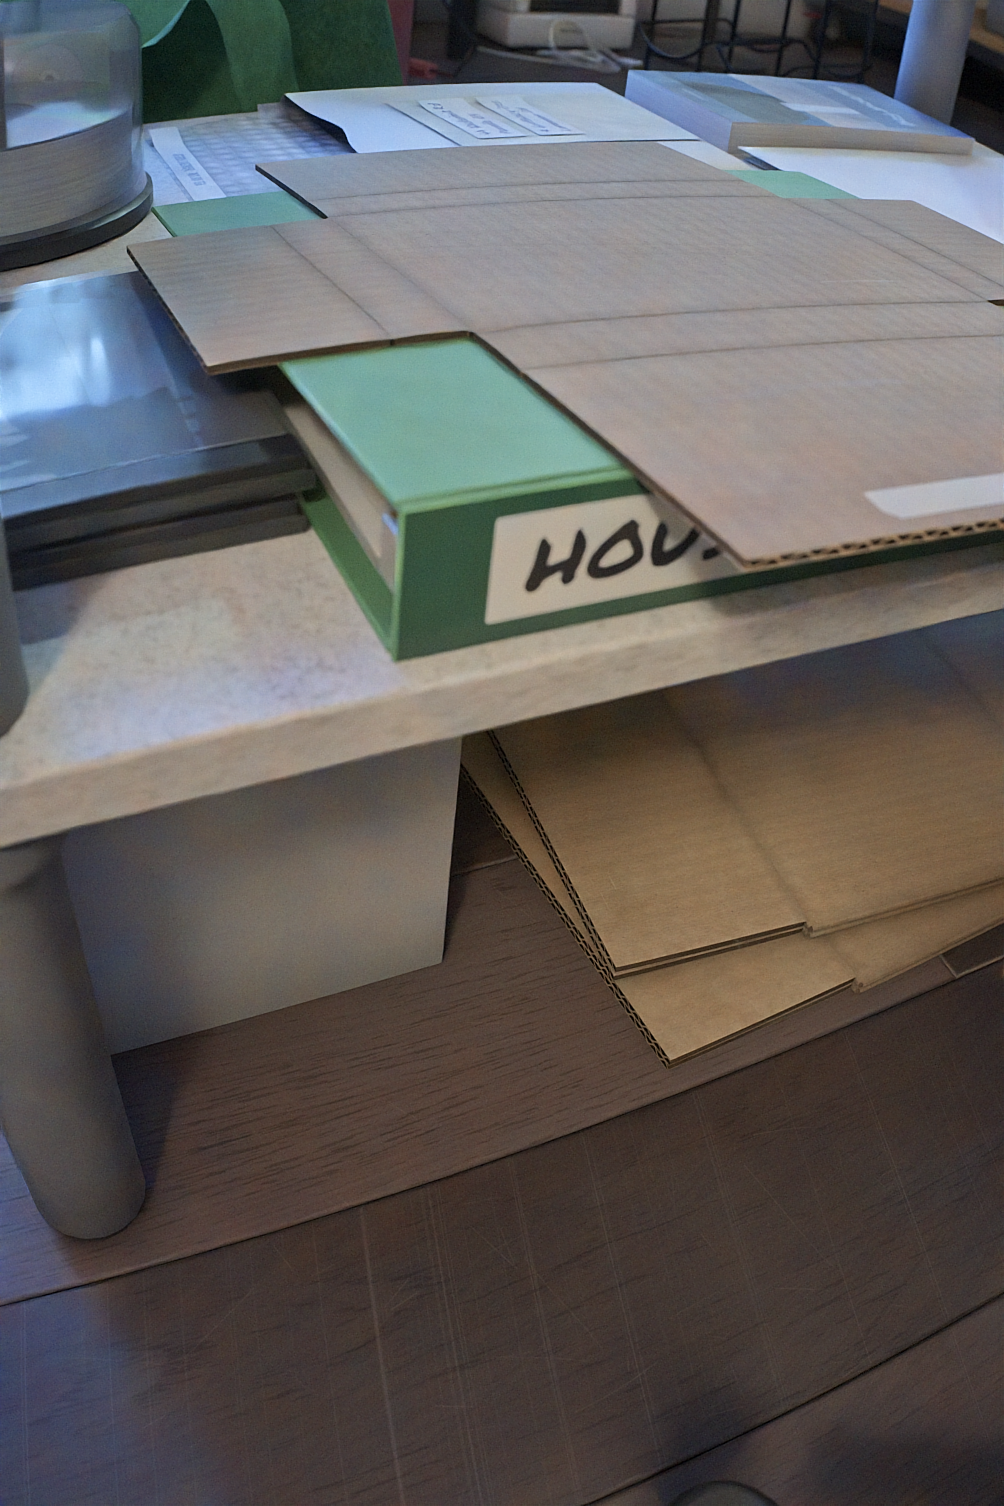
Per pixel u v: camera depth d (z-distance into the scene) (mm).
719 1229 428
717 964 507
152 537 299
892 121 674
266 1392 367
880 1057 489
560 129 571
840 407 312
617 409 298
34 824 256
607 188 474
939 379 337
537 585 288
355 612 298
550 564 286
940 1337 400
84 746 257
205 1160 427
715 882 527
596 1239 422
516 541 277
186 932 427
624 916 508
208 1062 457
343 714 276
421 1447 359
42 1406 349
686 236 427
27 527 283
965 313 391
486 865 545
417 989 493
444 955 506
